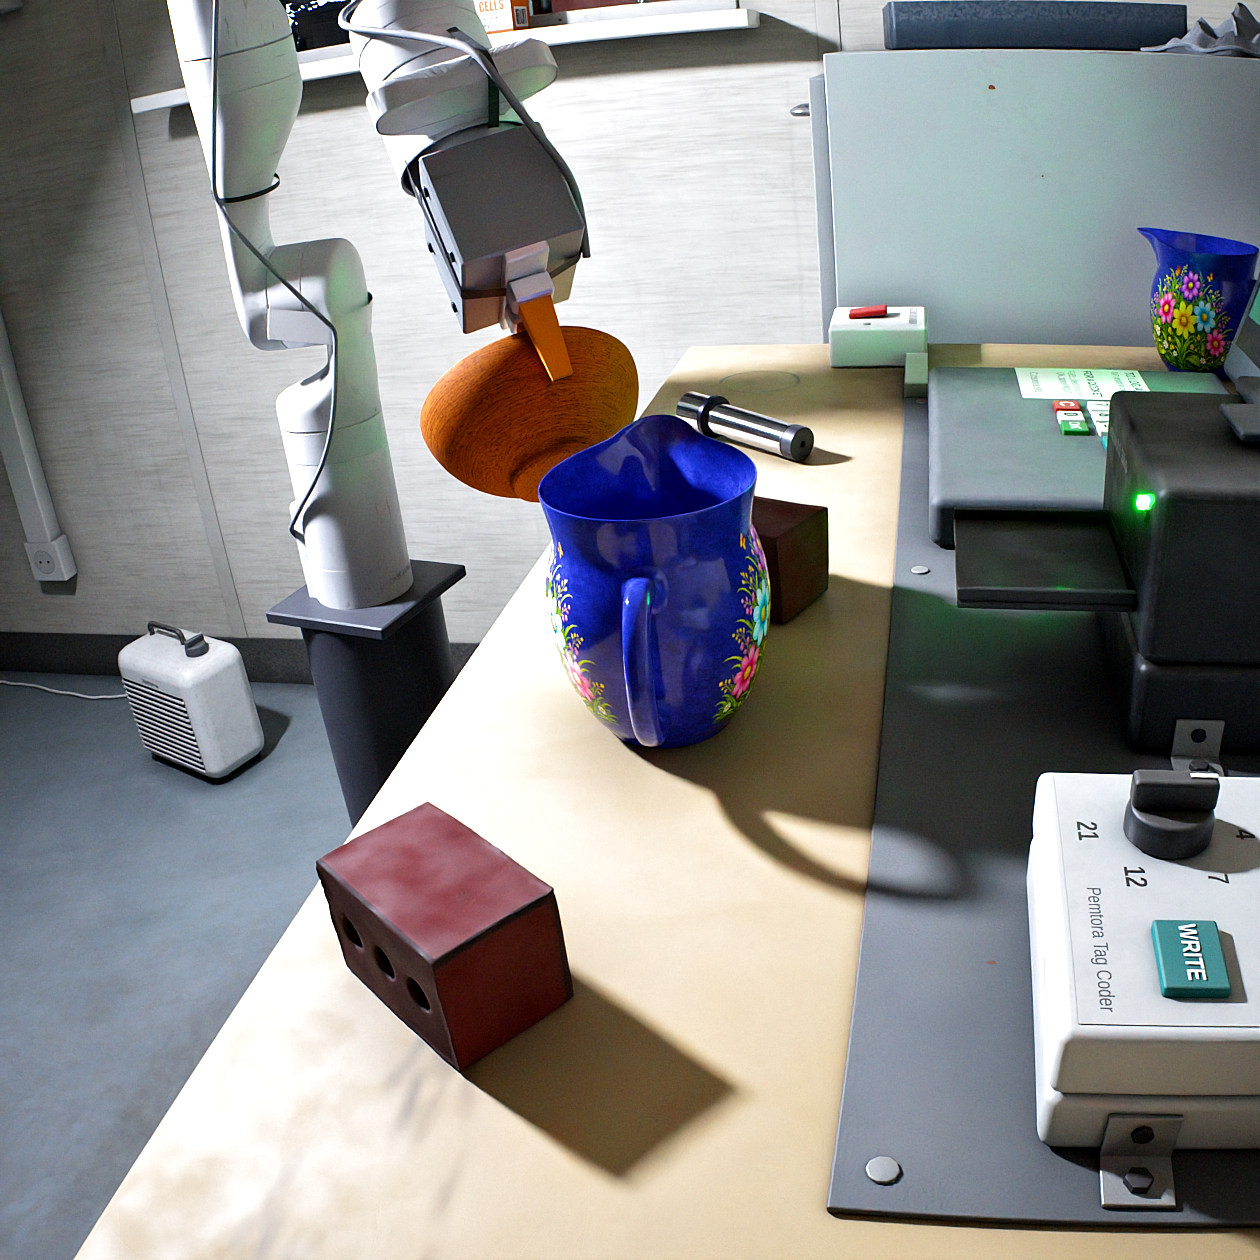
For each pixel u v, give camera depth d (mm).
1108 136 1017
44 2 1636
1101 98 1001
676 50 1507
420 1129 360
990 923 415
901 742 524
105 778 1955
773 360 1121
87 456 2054
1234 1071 292
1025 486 689
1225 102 971
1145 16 1098
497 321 623
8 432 2021
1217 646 461
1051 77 1003
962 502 683
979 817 470
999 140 1045
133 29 1636
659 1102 363
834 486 813
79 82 1697
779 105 1516
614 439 553
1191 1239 289
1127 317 1098
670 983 410
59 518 2140
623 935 435
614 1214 325
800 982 404
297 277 933
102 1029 1410
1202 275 920
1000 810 473
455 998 367
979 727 528
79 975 1505
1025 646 588
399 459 1917
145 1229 326
